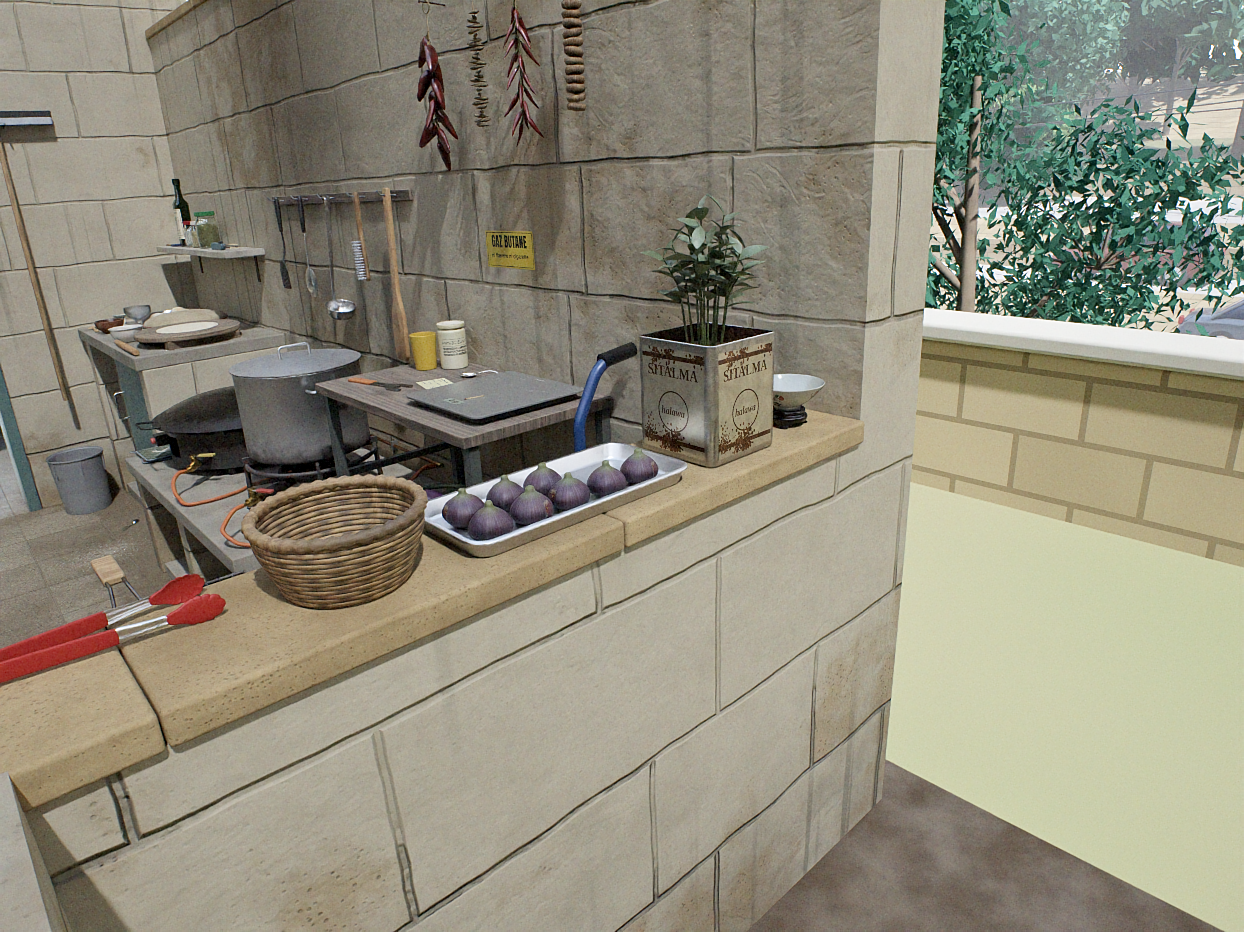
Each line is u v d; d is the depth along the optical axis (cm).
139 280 384.3
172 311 384.3
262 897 77.6
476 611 87.0
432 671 86.1
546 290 190.7
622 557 102.9
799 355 142.2
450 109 200.6
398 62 212.7
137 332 314.5
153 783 68.0
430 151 212.1
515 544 93.4
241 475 270.6
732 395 115.0
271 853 77.3
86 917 66.2
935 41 127.4
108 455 391.7
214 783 71.8
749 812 140.1
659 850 123.5
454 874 94.8
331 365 226.7
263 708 72.6
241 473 272.5
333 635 76.9
